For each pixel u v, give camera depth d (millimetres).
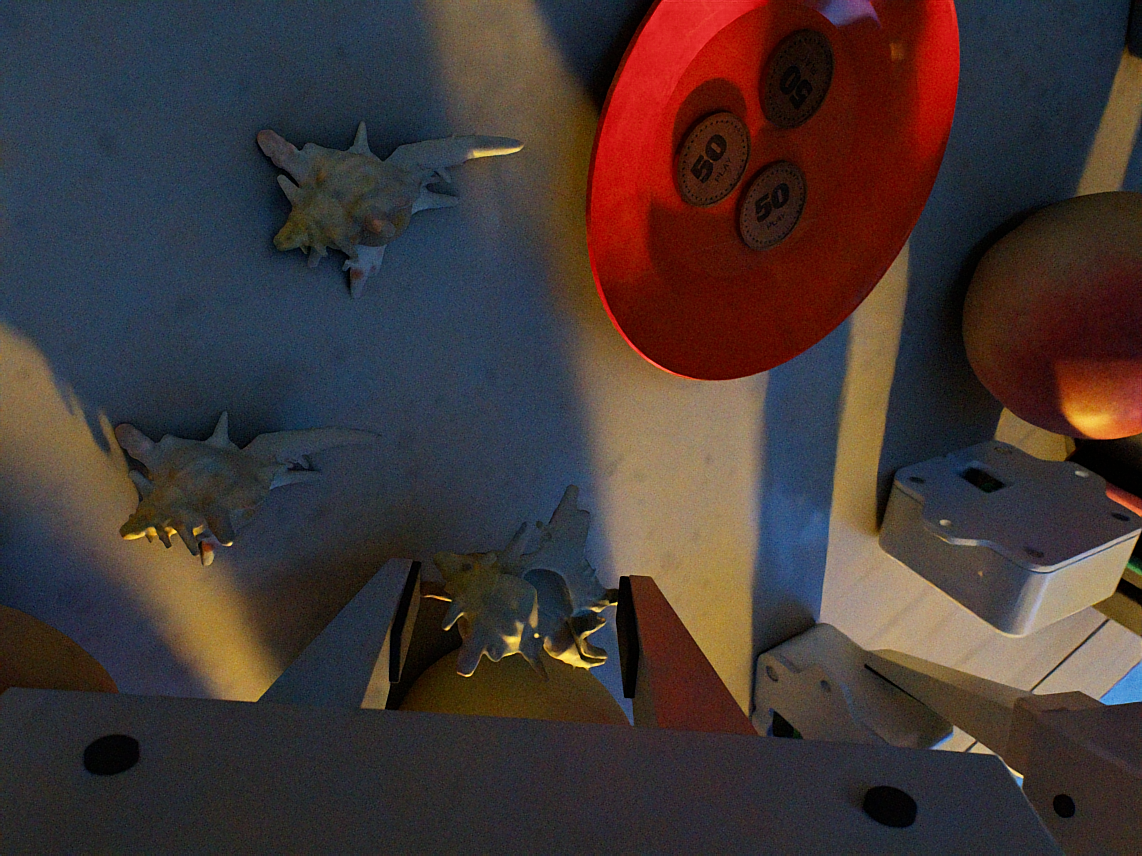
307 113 239
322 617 302
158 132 223
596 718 300
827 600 446
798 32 297
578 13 265
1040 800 321
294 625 298
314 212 233
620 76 260
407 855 123
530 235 285
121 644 271
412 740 143
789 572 421
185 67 221
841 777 143
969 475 460
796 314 338
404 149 246
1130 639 649
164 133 224
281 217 245
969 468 457
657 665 199
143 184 226
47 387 233
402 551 308
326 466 281
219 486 243
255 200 240
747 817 134
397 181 237
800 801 138
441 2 245
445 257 274
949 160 367
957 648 529
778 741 150
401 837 125
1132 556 497
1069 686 628
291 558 288
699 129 292
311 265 251
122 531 243
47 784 130
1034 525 406
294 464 275
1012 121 376
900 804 136
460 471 307
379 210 230
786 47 297
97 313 232
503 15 254
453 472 306
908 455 432
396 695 331
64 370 234
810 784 141
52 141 213
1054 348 355
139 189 226
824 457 401
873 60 315
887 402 408
